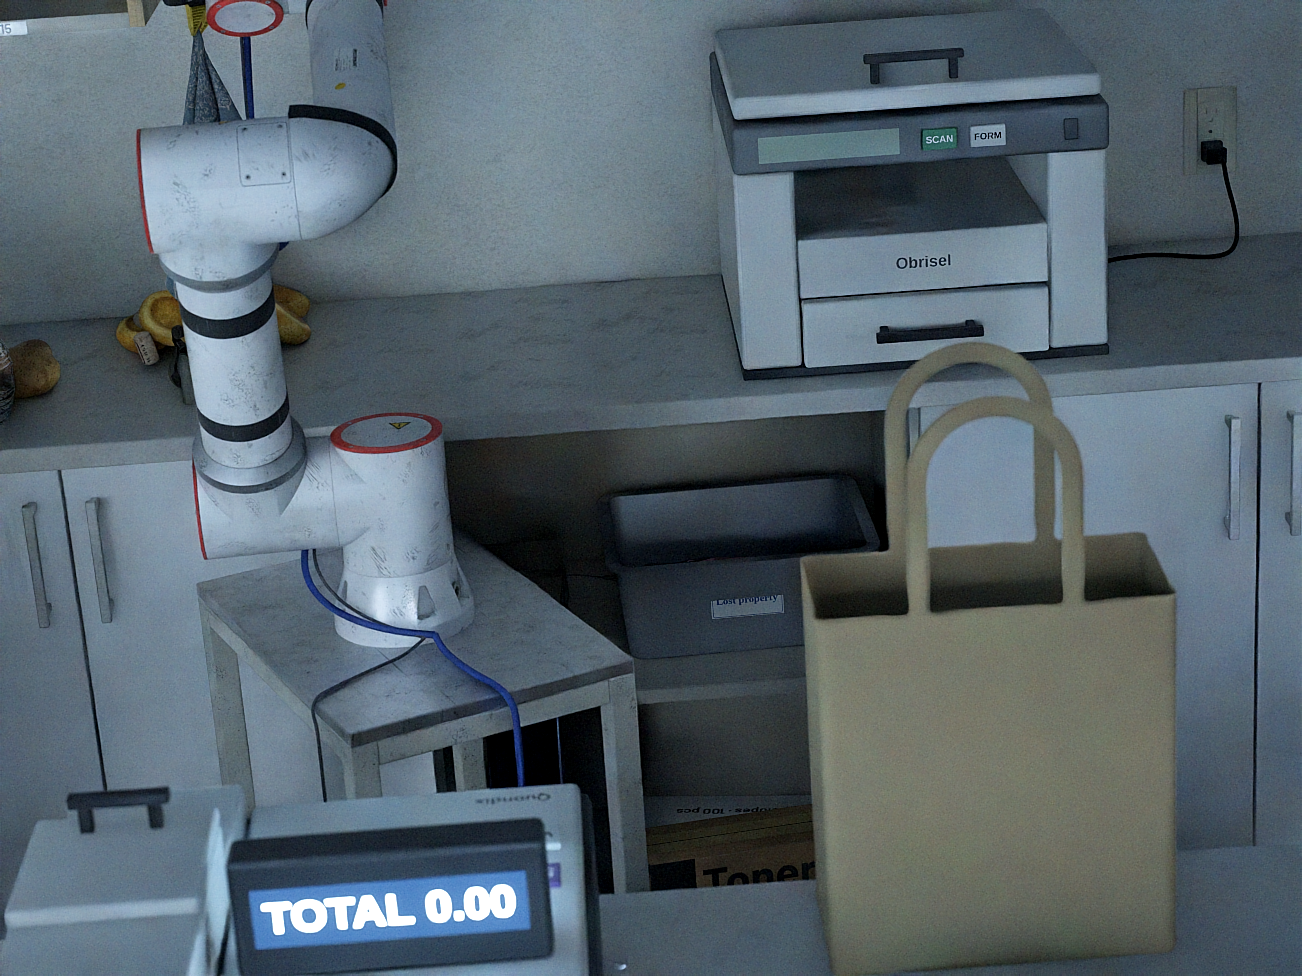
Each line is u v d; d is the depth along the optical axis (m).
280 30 3.710
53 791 3.526
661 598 3.595
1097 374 3.369
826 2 3.726
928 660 2.157
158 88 3.730
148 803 2.097
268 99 3.741
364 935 2.019
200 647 3.467
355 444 2.985
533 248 3.826
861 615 2.279
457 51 3.729
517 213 3.808
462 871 2.005
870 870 2.218
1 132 3.742
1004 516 3.449
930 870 2.219
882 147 3.303
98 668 3.471
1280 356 3.374
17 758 3.508
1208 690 3.541
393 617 3.018
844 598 2.273
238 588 3.203
